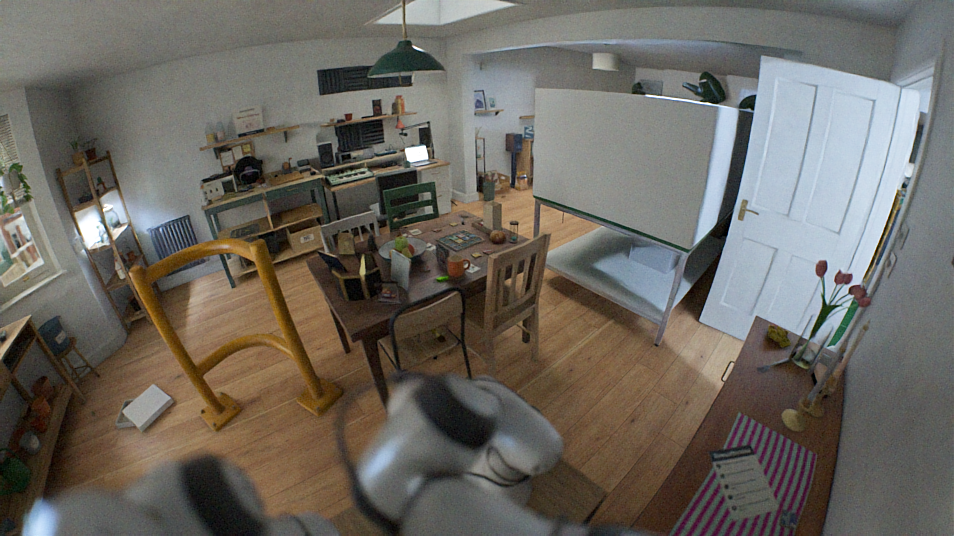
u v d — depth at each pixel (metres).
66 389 1.200
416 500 0.265
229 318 2.466
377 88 3.742
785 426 0.737
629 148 1.912
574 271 2.710
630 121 1.843
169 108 2.325
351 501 1.278
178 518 0.145
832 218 1.475
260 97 2.931
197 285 2.922
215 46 2.225
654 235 1.966
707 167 1.581
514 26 3.163
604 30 2.462
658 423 1.642
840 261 1.482
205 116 2.612
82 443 1.096
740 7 1.595
